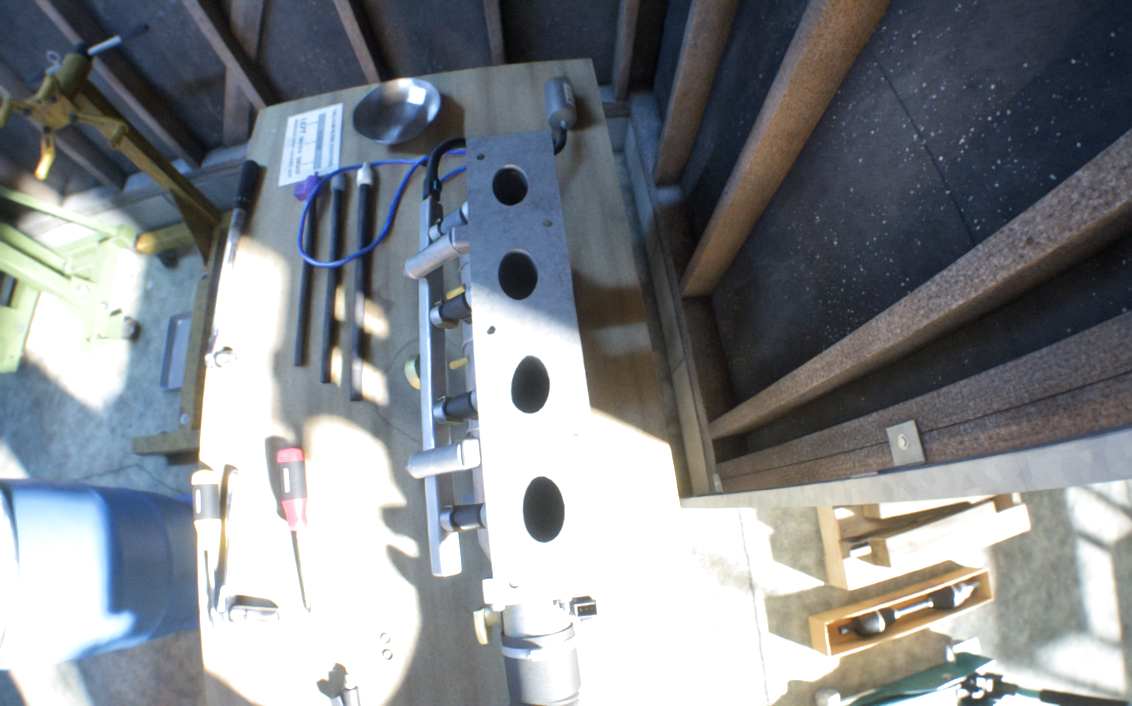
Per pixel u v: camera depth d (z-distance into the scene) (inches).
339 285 24.54
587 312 24.39
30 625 23.01
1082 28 9.42
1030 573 51.68
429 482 15.24
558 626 17.04
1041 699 35.27
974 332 17.17
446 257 15.79
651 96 59.68
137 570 34.67
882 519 49.36
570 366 13.98
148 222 62.27
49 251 51.44
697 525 53.66
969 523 45.84
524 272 16.68
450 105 28.64
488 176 15.97
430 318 16.81
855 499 17.34
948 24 14.75
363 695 18.57
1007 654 48.40
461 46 50.88
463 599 20.12
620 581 20.57
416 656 19.26
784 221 32.56
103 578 30.51
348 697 17.82
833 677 48.33
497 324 14.31
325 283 24.57
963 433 14.95
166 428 54.76
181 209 49.76
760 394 33.09
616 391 23.19
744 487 37.99
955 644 47.18
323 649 19.09
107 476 52.24
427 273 16.74
